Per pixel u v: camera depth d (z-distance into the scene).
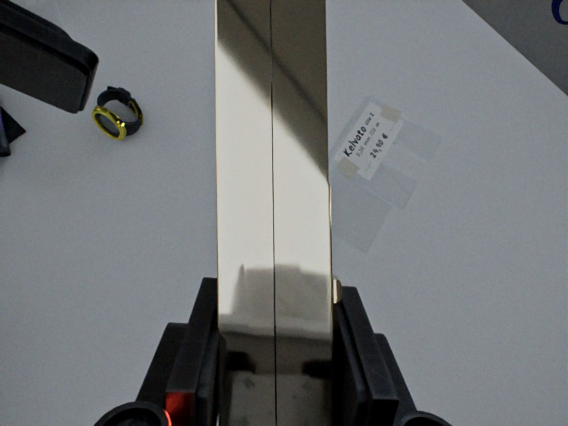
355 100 0.553
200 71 0.542
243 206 0.080
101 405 0.413
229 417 0.079
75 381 0.417
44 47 0.097
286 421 0.080
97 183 0.482
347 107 0.548
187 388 0.064
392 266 0.487
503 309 0.485
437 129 0.552
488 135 0.557
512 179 0.540
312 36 0.082
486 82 0.584
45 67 0.103
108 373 0.422
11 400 0.407
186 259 0.466
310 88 0.082
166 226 0.475
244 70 0.081
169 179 0.493
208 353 0.074
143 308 0.445
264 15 0.082
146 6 0.565
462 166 0.538
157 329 0.440
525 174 0.544
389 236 0.499
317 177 0.081
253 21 0.082
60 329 0.431
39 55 0.098
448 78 0.579
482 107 0.570
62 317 0.434
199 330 0.078
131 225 0.471
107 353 0.428
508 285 0.495
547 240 0.518
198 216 0.482
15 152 0.484
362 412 0.069
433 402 0.446
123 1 0.564
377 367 0.073
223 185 0.080
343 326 0.086
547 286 0.499
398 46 0.587
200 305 0.086
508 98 0.579
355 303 0.093
